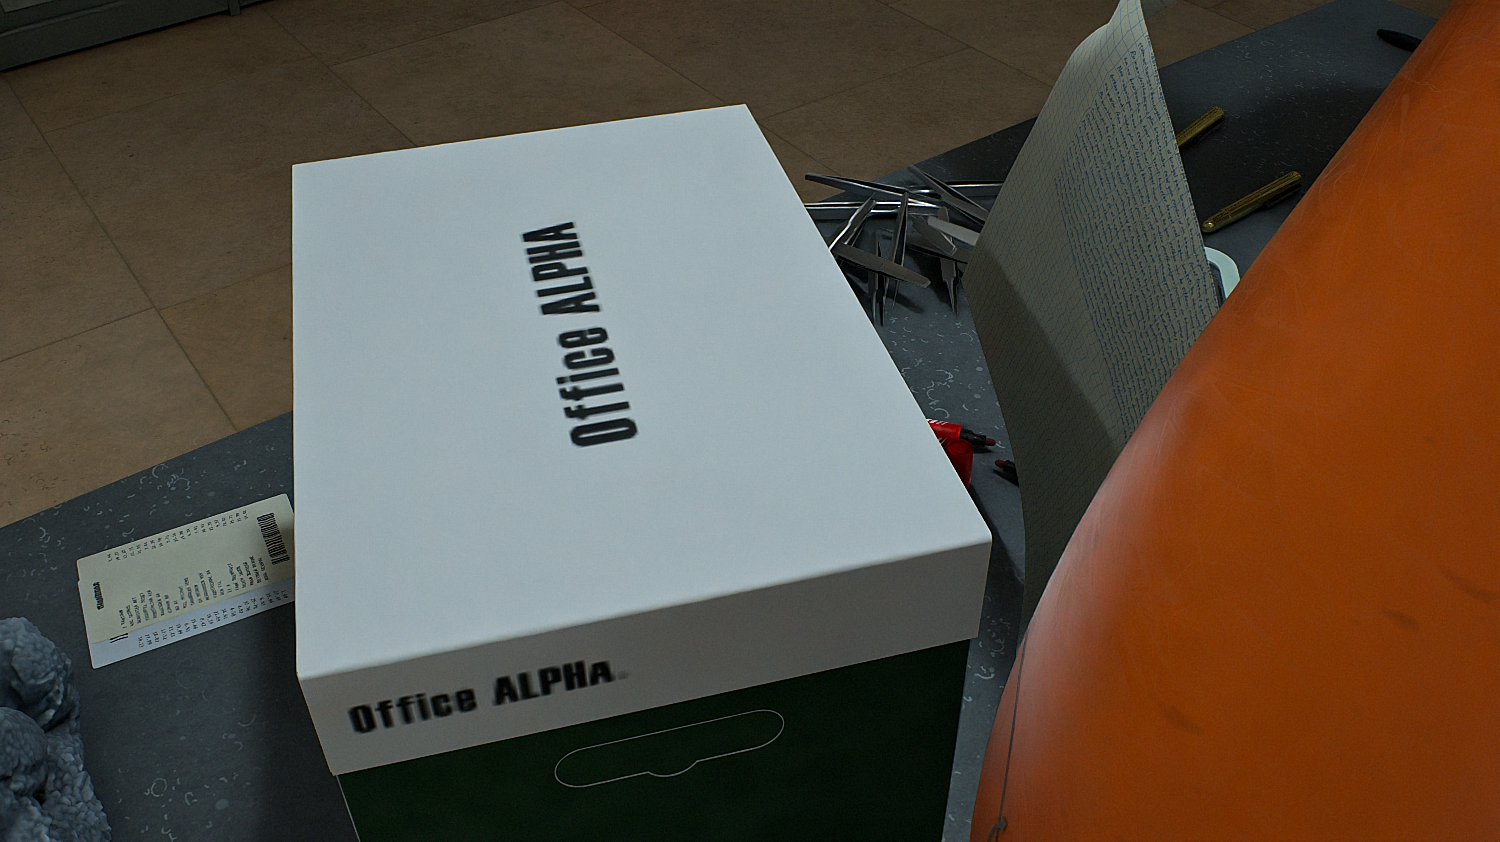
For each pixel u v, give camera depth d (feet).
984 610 2.377
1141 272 1.687
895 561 1.381
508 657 1.319
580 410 1.561
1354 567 0.470
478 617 1.318
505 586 1.349
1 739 1.808
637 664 1.375
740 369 1.618
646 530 1.409
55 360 7.198
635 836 1.568
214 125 9.248
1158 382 1.684
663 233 1.852
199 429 6.748
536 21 10.519
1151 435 0.614
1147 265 1.669
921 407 2.809
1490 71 0.495
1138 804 0.525
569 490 1.457
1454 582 0.444
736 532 1.406
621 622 1.330
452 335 1.675
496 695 1.349
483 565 1.372
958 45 10.131
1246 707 0.493
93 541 2.519
